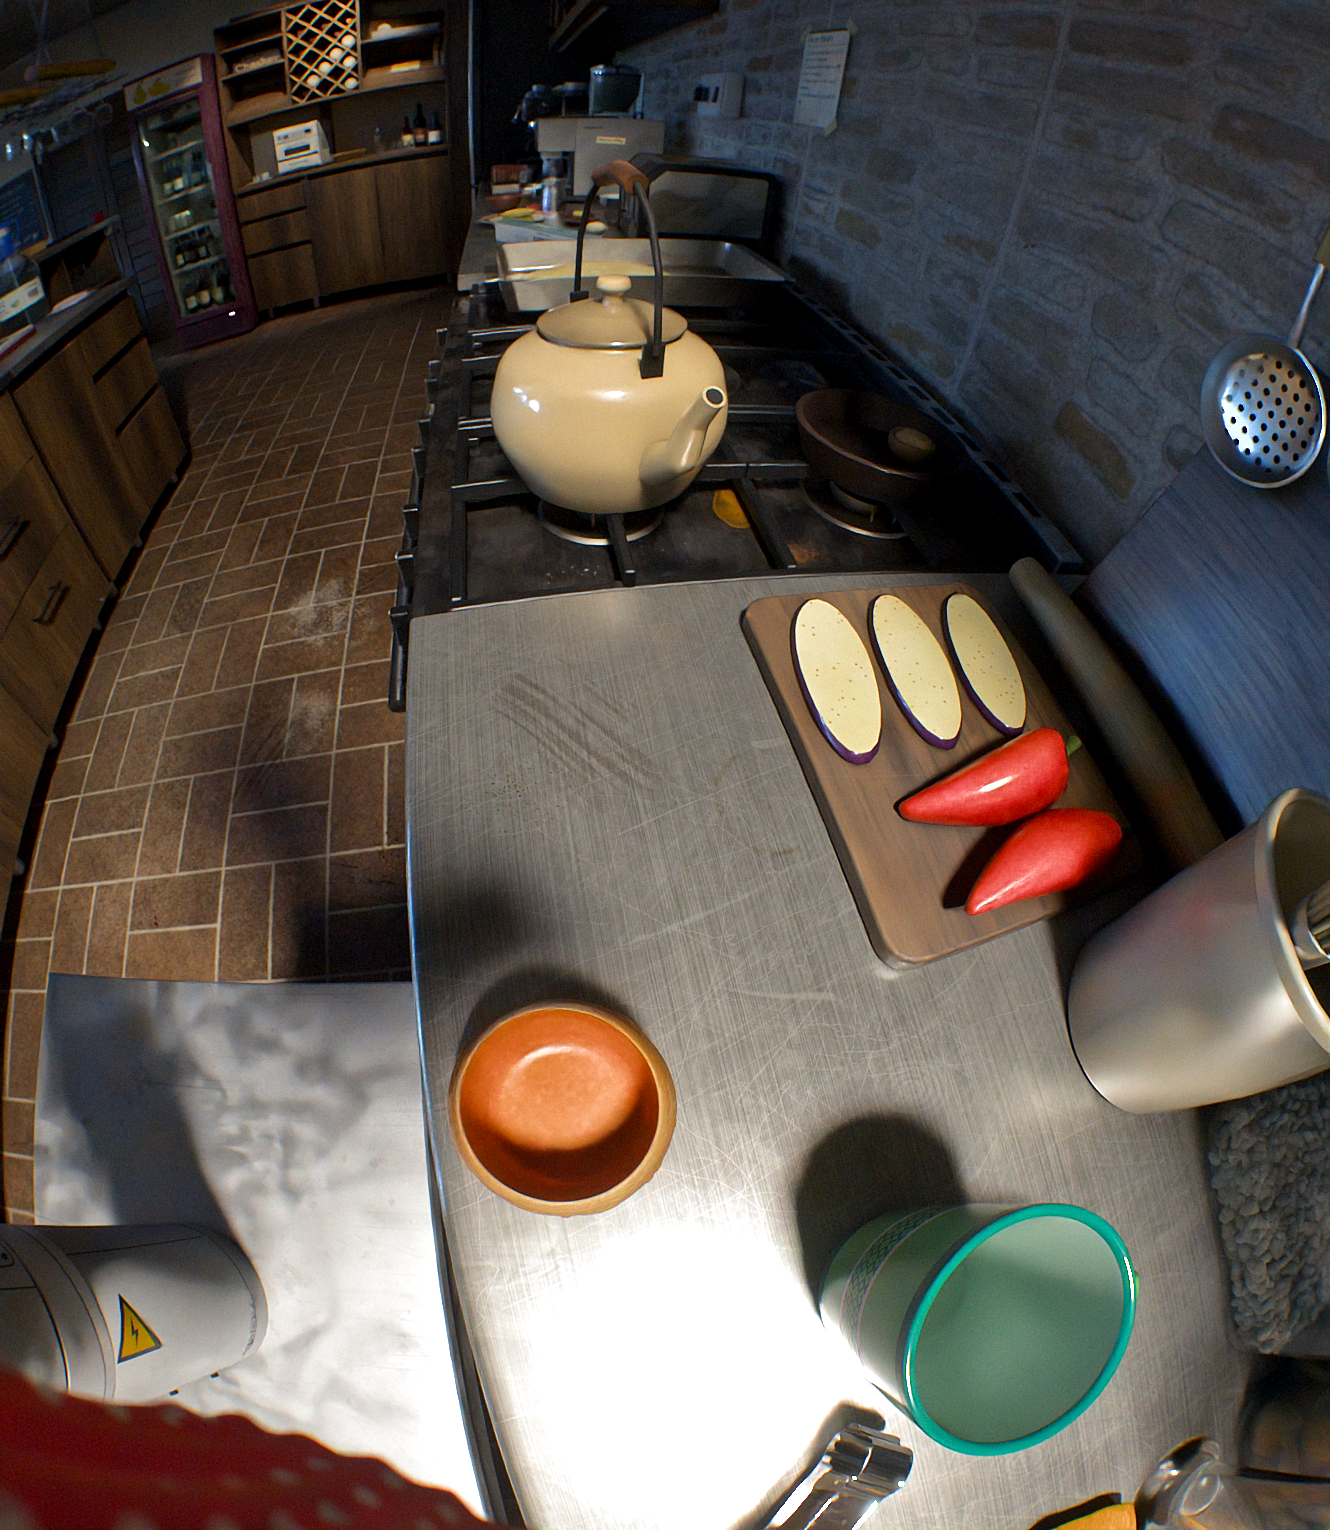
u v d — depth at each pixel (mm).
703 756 360
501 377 402
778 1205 236
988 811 311
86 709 1376
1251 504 298
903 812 324
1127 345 399
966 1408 130
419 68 2010
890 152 592
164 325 3050
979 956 306
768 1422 177
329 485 1962
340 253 2890
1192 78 184
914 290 671
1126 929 263
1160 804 333
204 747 1349
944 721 360
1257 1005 167
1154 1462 132
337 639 1564
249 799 1288
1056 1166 243
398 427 2197
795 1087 266
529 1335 195
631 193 299
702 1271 218
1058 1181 239
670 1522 144
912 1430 171
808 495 579
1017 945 310
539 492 466
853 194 706
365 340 2782
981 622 413
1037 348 509
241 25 1346
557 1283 210
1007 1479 146
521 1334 195
